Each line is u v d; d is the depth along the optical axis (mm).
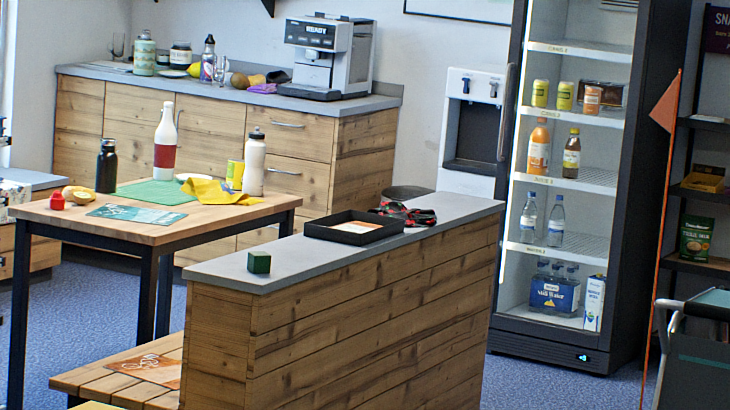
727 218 7181
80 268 7943
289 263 4681
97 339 6816
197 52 8230
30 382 6195
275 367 4579
